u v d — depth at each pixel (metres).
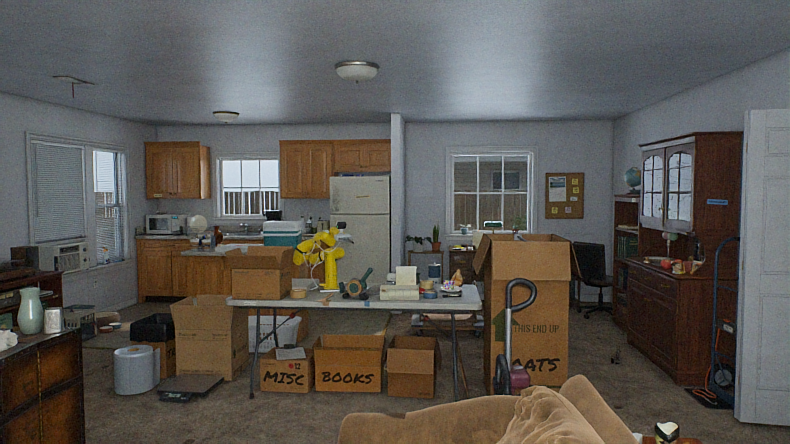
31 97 5.258
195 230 7.031
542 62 3.854
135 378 3.944
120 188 6.796
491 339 3.688
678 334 4.110
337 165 7.057
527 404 1.791
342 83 4.600
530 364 3.671
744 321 3.382
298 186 7.123
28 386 2.275
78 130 5.980
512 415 1.954
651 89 4.913
